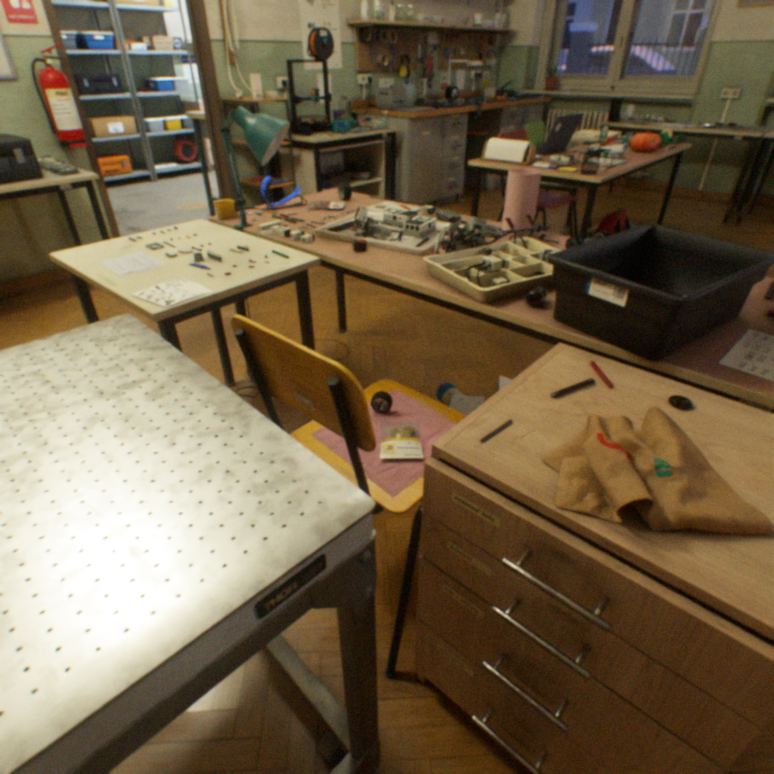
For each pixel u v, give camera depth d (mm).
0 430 710
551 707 832
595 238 1580
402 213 1751
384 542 1517
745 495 694
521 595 764
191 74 5905
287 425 2004
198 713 1122
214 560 524
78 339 941
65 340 938
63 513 580
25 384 811
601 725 764
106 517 574
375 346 2551
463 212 4763
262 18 3643
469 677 975
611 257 1233
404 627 1290
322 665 1210
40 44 2782
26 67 2773
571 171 2643
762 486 708
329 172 4465
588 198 2628
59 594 492
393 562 1456
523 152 2818
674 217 4579
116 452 669
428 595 951
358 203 2107
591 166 2799
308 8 3878
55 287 3235
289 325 2757
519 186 1617
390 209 1807
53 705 407
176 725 1102
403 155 4351
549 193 3435
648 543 626
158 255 1558
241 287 1359
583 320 1092
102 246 1636
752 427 821
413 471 1126
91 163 3167
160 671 443
